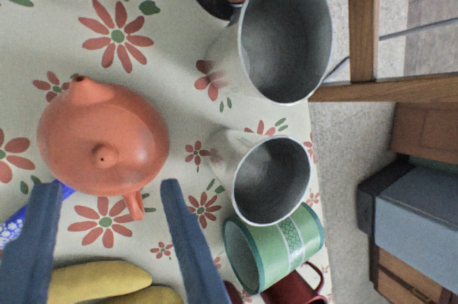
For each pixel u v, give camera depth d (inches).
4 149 6.31
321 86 15.61
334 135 56.09
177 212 4.91
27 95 6.18
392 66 57.98
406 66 60.67
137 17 6.76
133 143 5.41
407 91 11.09
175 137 8.44
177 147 8.59
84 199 7.67
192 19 7.45
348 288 88.35
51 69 6.24
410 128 61.76
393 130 66.18
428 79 10.18
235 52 4.83
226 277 12.12
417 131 60.32
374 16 11.16
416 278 68.53
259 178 8.59
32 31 5.83
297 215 9.65
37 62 6.06
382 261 79.43
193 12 7.40
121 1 6.47
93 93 4.96
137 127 5.47
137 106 5.65
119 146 5.22
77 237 7.95
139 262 9.41
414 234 54.58
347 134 58.29
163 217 9.26
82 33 6.30
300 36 6.14
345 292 88.24
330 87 14.83
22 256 3.09
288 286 11.96
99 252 8.49
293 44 6.49
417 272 67.12
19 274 2.91
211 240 10.83
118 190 5.87
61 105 4.95
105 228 8.31
